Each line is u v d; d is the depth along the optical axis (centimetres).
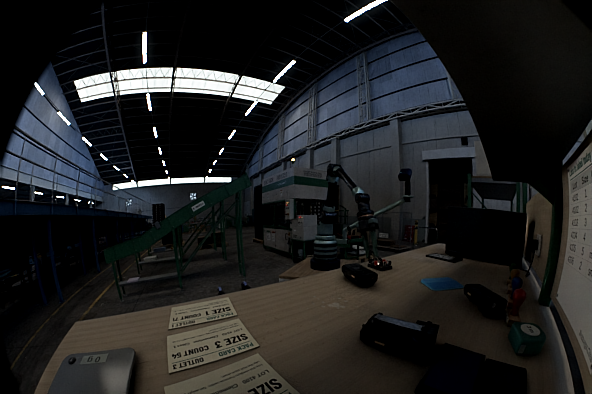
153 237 211.3
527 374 14.8
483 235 80.8
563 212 24.6
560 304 21.3
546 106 10.7
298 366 23.3
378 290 50.7
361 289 51.6
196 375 18.3
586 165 10.6
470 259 87.2
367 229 74.6
